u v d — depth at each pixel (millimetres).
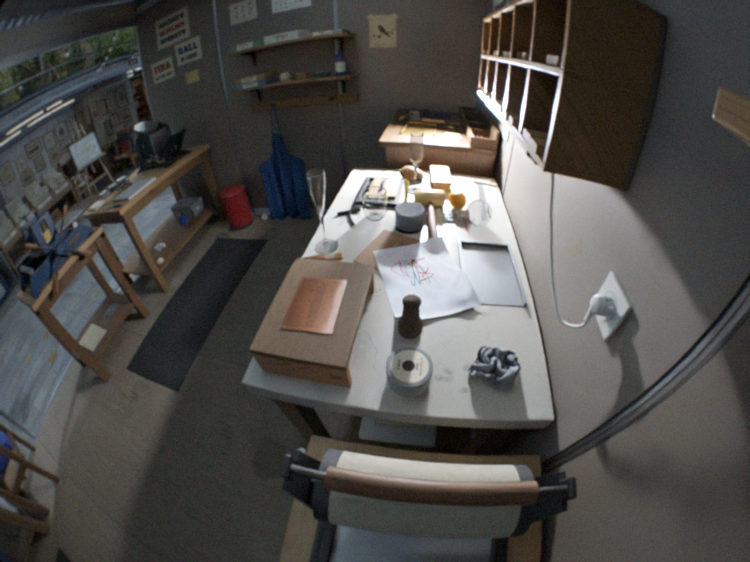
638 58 217
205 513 931
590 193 482
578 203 535
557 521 387
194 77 1750
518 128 513
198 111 1982
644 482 223
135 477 967
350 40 1565
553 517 406
